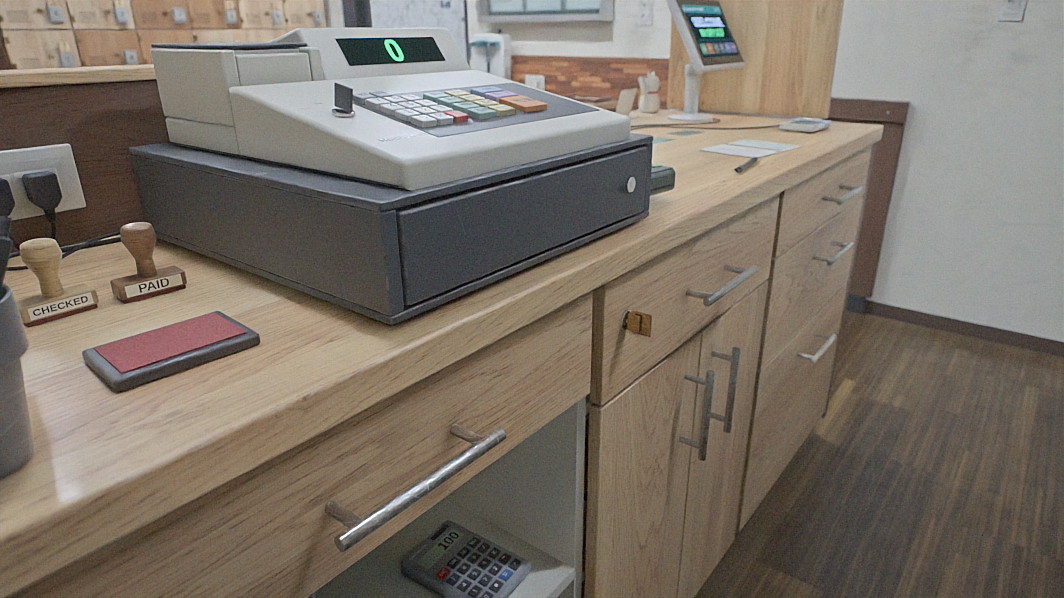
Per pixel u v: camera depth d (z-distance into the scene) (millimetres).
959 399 2152
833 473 1798
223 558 424
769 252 1166
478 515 976
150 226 582
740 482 1355
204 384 447
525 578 863
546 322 657
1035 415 2068
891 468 1817
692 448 1079
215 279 637
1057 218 2311
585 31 3225
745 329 1157
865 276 2735
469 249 567
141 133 772
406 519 557
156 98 776
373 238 499
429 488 503
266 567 452
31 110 685
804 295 1423
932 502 1686
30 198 686
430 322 540
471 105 663
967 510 1657
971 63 2330
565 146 663
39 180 682
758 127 1575
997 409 2094
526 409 664
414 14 4641
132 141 766
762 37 1723
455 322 540
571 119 701
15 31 3045
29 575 326
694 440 1078
